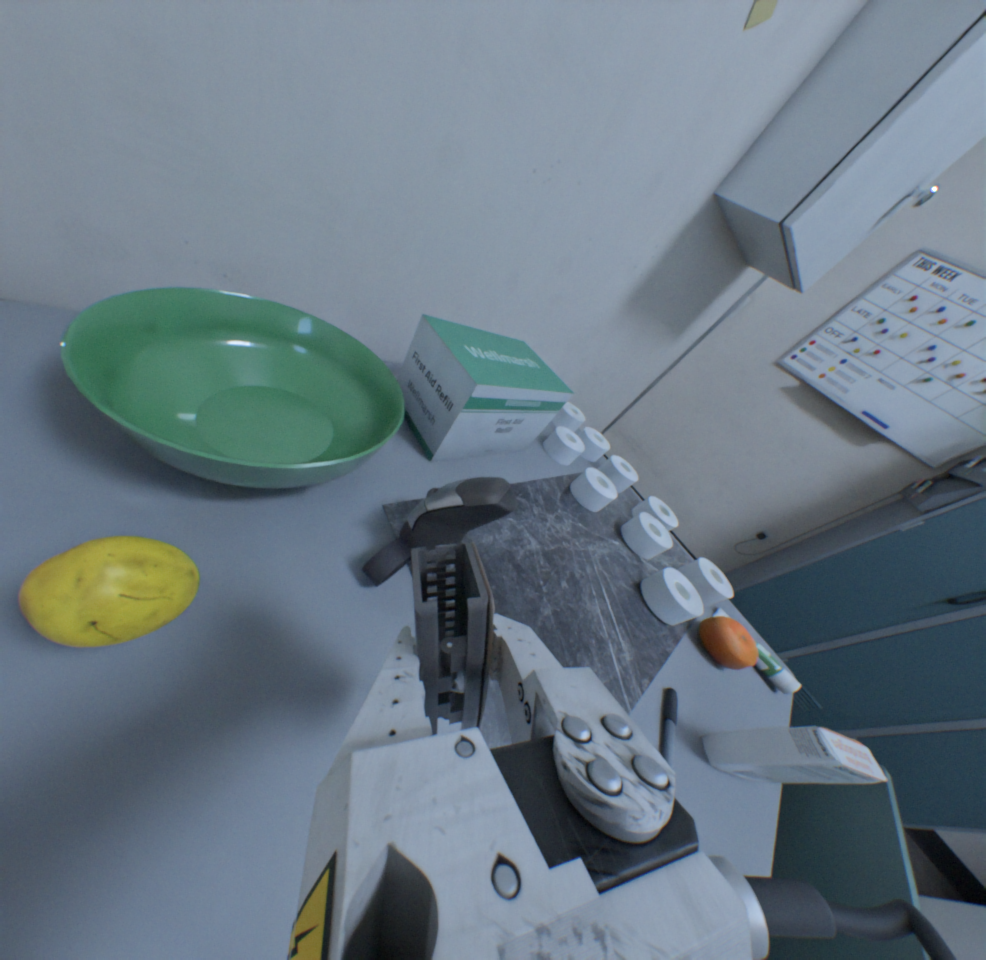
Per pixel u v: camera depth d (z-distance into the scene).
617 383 0.976
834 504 1.516
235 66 0.235
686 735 0.312
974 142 0.542
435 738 0.065
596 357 0.798
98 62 0.210
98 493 0.211
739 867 0.254
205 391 0.292
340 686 0.206
